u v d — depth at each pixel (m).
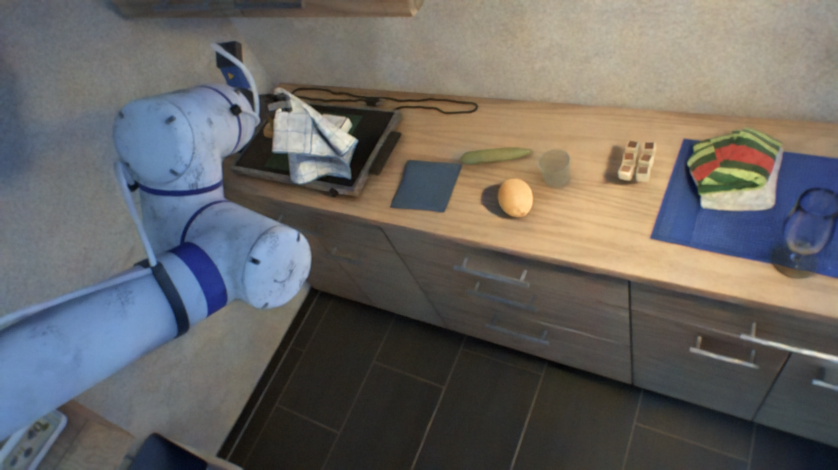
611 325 1.342
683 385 1.474
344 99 1.697
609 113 1.332
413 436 1.860
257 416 2.093
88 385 0.512
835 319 0.935
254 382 2.099
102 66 1.397
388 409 1.942
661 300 1.138
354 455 1.888
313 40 1.623
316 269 1.981
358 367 2.073
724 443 1.566
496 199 1.295
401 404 1.937
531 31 1.268
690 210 1.120
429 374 1.967
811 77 1.081
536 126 1.384
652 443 1.623
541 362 1.862
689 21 1.088
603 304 1.264
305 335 2.231
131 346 0.529
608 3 1.128
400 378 1.993
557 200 1.239
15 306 1.323
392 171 1.457
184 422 1.838
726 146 1.119
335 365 2.109
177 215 0.666
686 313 1.140
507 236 1.228
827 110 1.127
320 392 2.065
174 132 0.620
